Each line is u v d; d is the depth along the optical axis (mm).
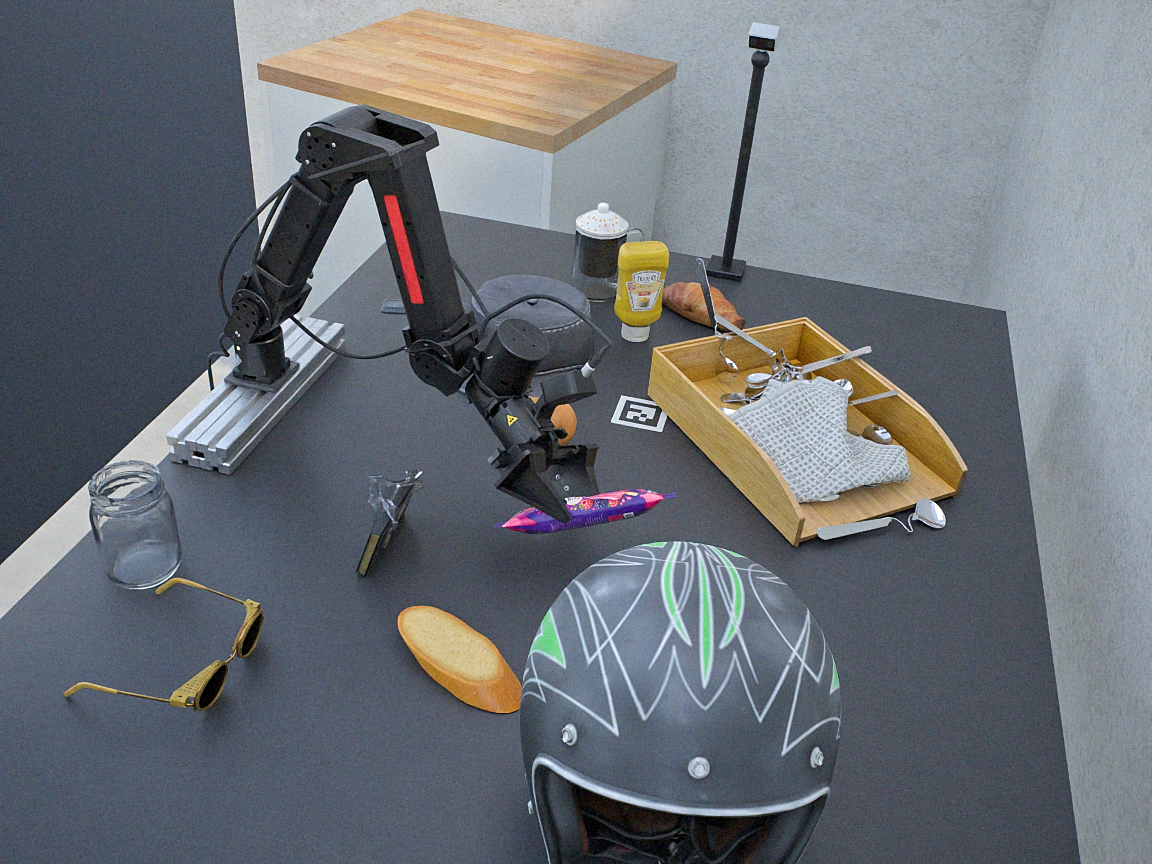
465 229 1867
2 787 900
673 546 841
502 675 1011
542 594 1133
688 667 722
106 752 935
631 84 2459
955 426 1455
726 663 725
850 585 1177
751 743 710
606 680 735
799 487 1266
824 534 1227
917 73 2681
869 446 1336
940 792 959
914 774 974
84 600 1082
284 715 981
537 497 1136
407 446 1333
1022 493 1339
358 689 1011
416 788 926
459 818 905
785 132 2843
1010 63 2615
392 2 2918
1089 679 1361
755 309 1695
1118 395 1471
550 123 2205
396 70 2428
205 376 3026
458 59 2529
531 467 1115
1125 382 1453
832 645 1100
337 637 1064
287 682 1013
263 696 997
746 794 708
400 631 1048
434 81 2381
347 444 1329
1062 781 978
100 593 1091
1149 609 1215
